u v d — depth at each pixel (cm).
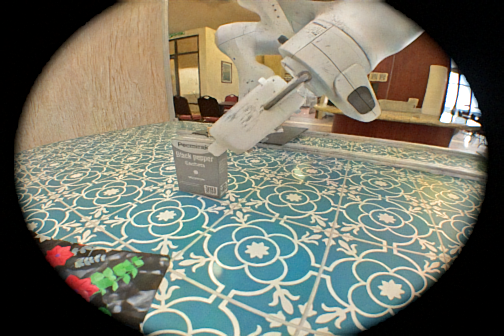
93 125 69.6
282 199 29.0
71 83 58.7
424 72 149.5
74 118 63.0
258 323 12.2
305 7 18.7
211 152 23.9
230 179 35.2
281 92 13.2
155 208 25.9
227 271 16.8
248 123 14.7
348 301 13.7
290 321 12.4
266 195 30.0
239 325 12.1
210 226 22.8
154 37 80.2
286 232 22.1
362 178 36.7
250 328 11.8
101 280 14.6
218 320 12.4
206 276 16.2
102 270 15.6
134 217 23.8
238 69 58.1
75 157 44.8
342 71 17.4
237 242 20.4
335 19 15.9
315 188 32.5
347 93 18.6
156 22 78.2
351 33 15.5
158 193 29.8
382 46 16.5
